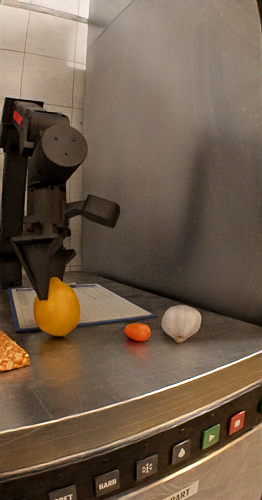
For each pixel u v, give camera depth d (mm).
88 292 667
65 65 1057
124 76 804
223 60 501
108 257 920
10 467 196
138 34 734
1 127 614
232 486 357
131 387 274
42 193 405
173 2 601
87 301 586
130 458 251
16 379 278
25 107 503
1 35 914
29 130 417
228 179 519
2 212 688
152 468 262
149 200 727
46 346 368
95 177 980
